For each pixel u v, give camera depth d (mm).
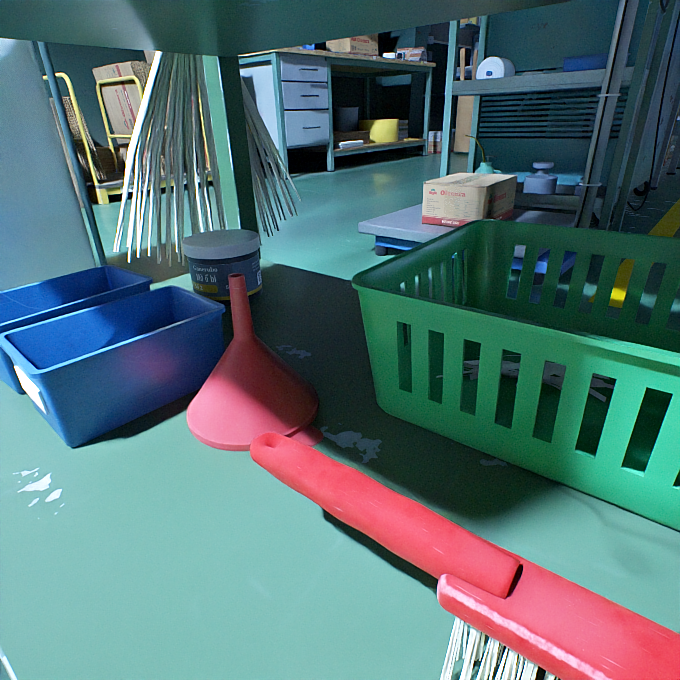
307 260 1410
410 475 325
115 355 362
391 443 357
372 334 353
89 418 363
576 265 475
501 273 525
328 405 406
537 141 1678
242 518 295
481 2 393
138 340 369
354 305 616
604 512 290
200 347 421
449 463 334
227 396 359
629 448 339
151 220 742
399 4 389
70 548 278
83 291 544
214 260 595
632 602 237
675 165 2782
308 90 3167
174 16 405
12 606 246
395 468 331
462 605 181
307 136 3272
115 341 454
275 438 253
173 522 294
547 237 485
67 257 970
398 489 313
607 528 279
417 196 2412
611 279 459
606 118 1087
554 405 390
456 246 479
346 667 214
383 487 220
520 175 1758
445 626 229
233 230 666
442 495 307
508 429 314
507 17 1598
